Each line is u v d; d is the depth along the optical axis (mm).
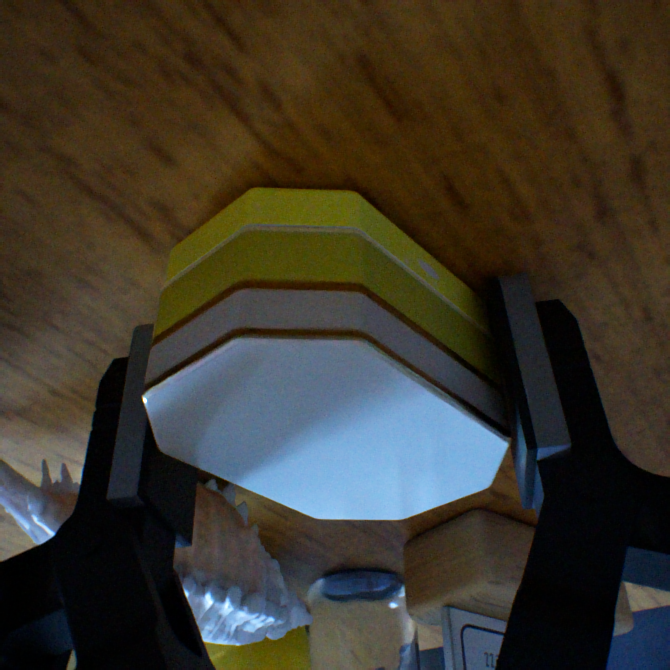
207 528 181
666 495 108
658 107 112
